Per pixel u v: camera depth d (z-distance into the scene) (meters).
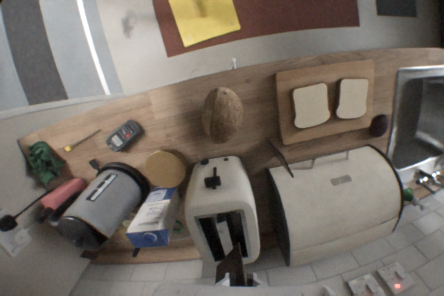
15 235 0.324
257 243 0.352
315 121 0.400
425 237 0.386
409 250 0.377
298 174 0.433
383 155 0.407
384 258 0.393
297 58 0.369
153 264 0.577
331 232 0.372
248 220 0.319
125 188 0.414
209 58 1.145
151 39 1.069
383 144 0.473
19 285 0.306
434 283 0.261
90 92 1.191
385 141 0.469
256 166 0.486
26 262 0.359
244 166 0.437
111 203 0.358
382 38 1.071
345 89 0.367
